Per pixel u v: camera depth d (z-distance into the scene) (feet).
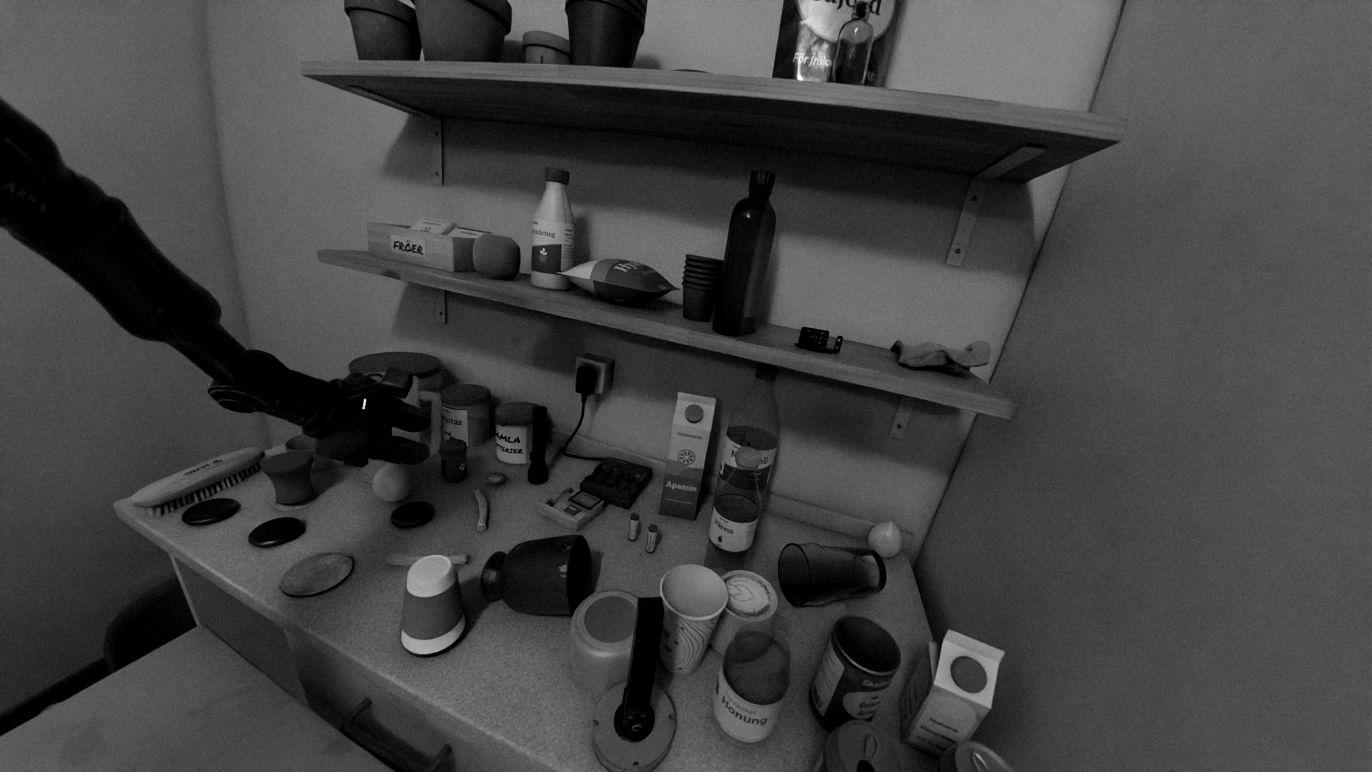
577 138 2.385
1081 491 1.269
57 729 1.101
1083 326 1.449
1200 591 0.824
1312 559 0.638
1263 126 0.890
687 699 1.436
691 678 1.514
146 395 3.173
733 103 1.552
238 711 1.313
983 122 1.294
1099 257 1.438
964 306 2.063
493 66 1.695
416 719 1.463
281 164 3.099
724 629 1.578
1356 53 0.693
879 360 1.837
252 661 2.401
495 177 2.601
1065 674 1.131
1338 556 0.601
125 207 0.751
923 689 1.347
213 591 2.140
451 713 1.260
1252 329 0.843
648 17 2.104
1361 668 0.528
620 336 2.656
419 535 1.944
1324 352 0.692
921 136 1.527
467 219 2.743
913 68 1.853
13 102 2.170
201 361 1.058
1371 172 0.652
